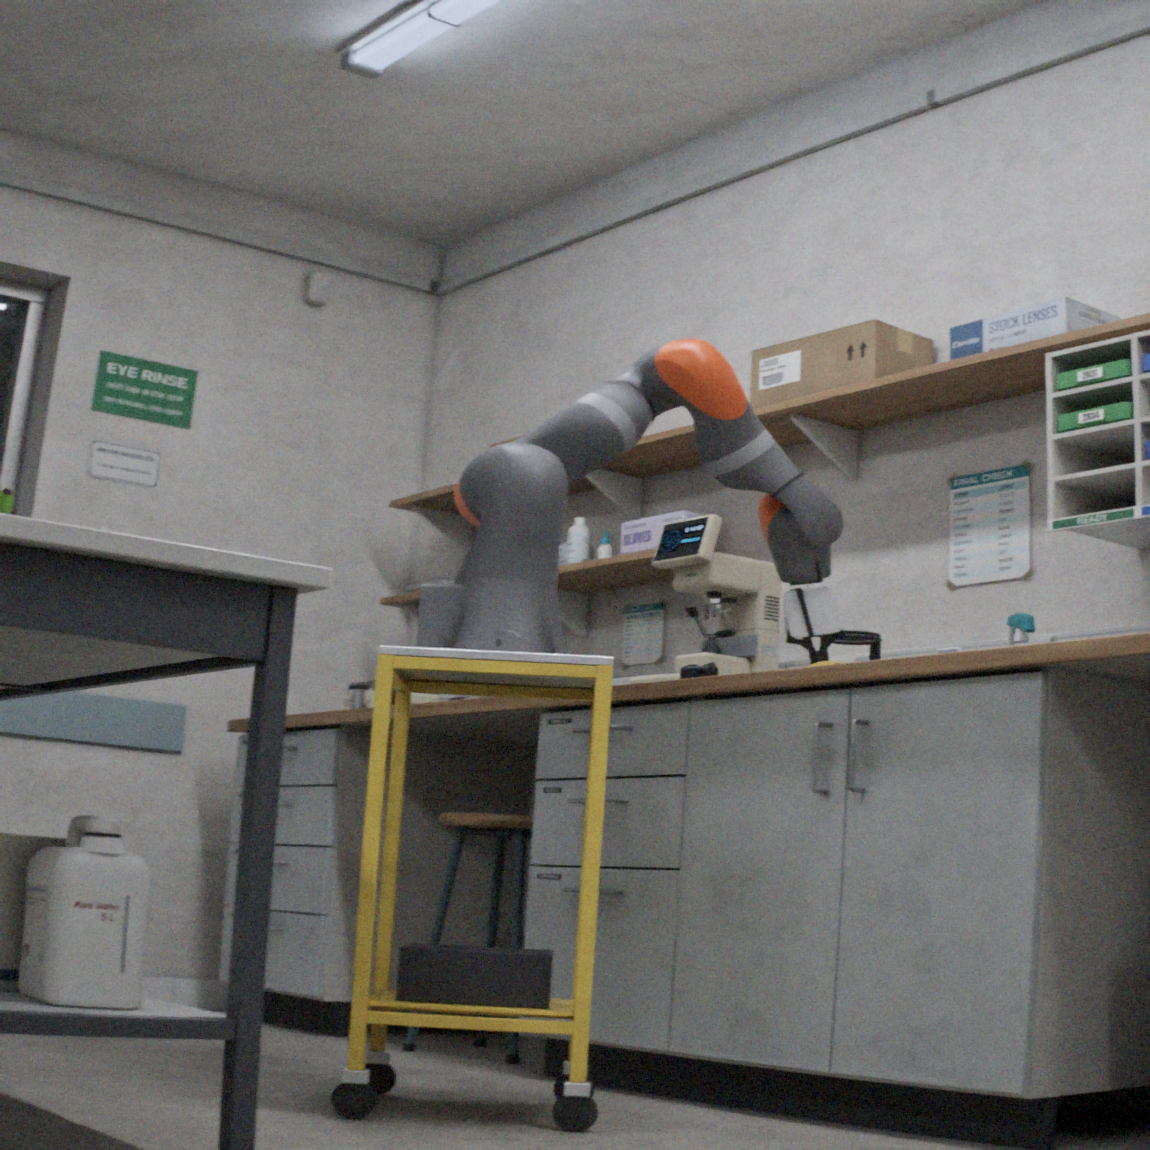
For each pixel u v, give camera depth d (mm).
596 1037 3342
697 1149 2565
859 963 2872
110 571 2176
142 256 4931
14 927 2328
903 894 2831
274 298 5178
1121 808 2787
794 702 3114
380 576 5271
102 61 4292
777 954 3021
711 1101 3166
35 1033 2018
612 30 4064
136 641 2185
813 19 3947
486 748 4548
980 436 3716
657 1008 3227
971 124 3890
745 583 3766
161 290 4956
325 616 5139
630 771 3420
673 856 3278
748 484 3301
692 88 4361
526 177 4998
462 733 4354
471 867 4468
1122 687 2828
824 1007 2911
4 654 2424
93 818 2279
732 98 4406
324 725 4337
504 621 2971
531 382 5050
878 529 3899
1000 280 3746
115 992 2184
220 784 4860
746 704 3207
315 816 4298
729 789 3198
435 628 3013
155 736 4746
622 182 4897
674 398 3254
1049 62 3706
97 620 2157
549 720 3648
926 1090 2790
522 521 3009
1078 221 3601
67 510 4698
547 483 3027
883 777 2918
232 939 2227
